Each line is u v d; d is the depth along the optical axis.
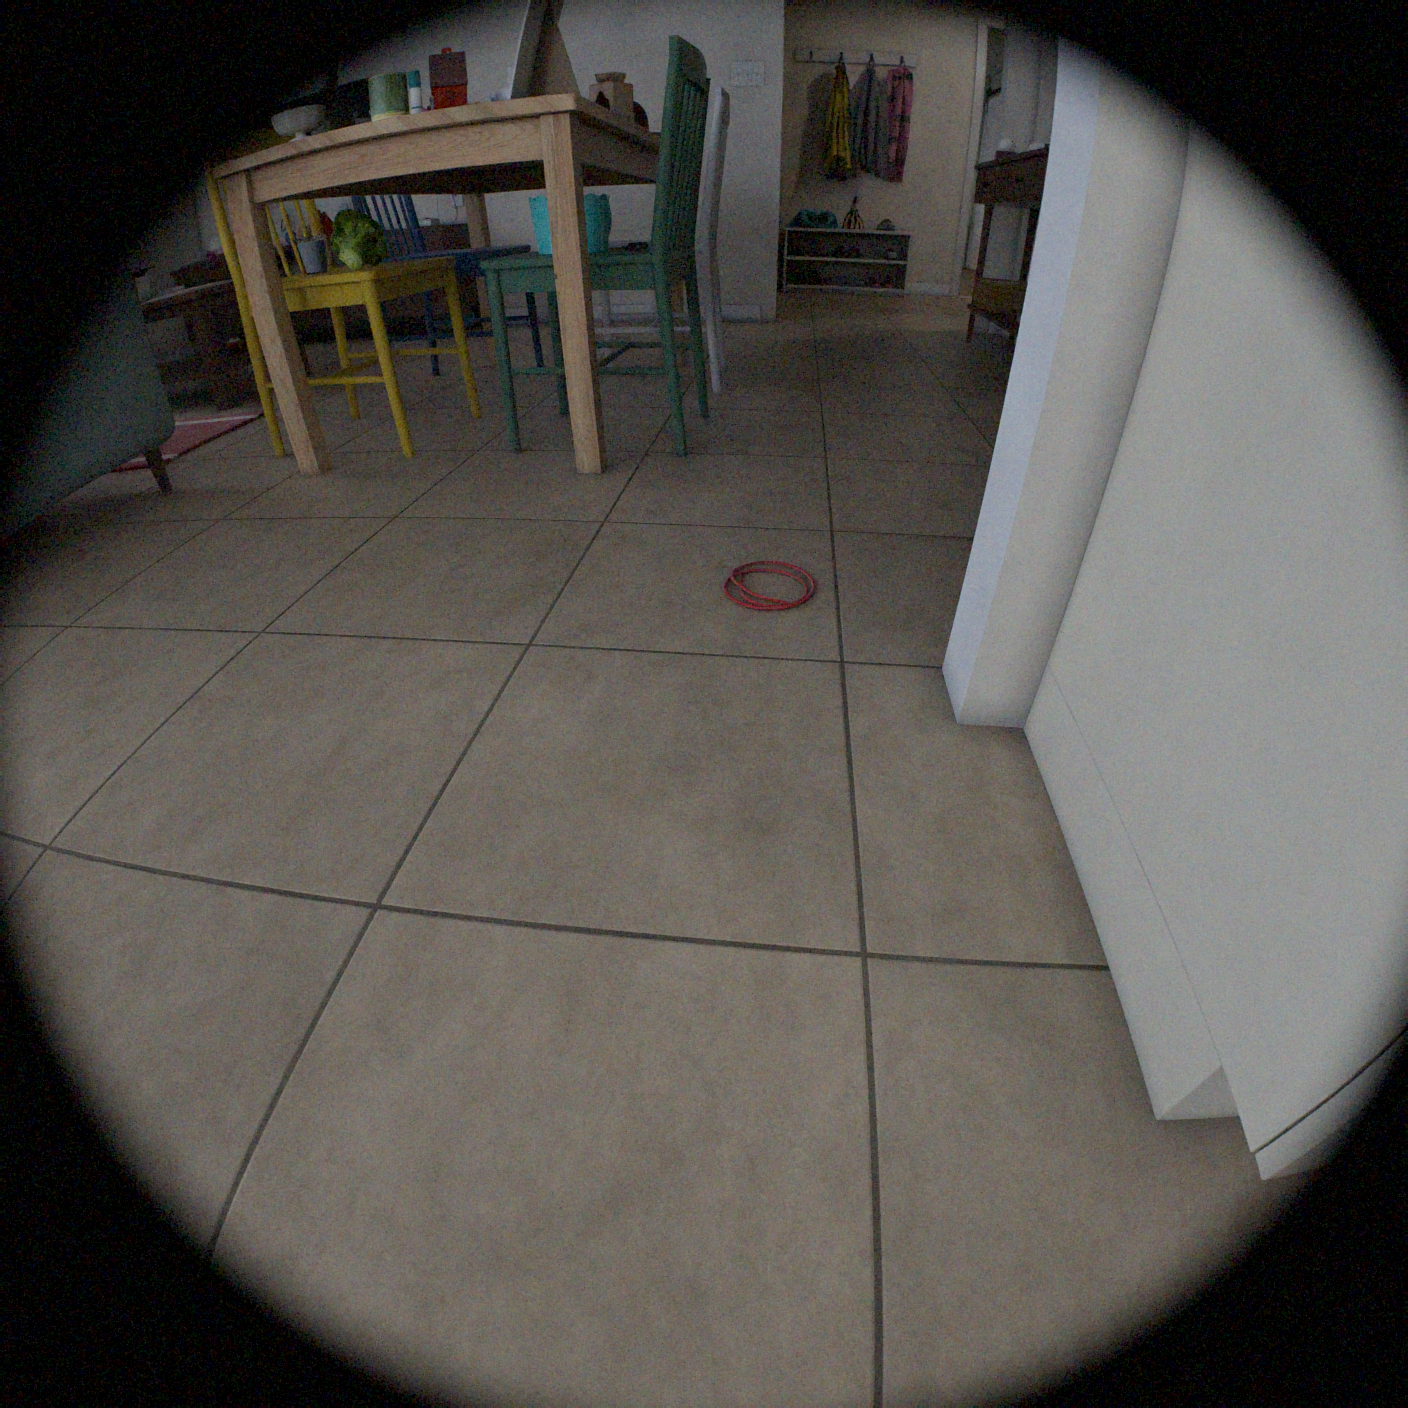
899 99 4.145
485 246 2.318
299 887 0.619
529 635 0.979
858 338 3.134
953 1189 0.423
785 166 4.605
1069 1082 0.477
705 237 1.873
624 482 1.493
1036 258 0.586
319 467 1.586
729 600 1.063
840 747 0.783
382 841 0.668
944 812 0.702
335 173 1.176
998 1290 0.371
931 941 0.580
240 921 0.585
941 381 2.380
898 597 1.071
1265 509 0.386
